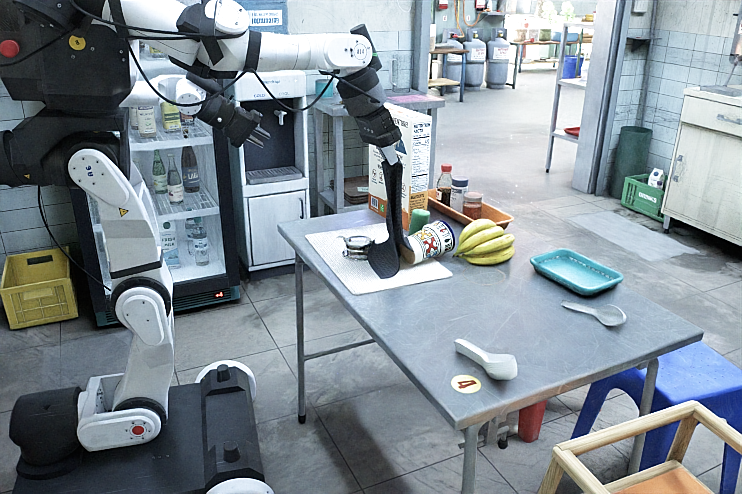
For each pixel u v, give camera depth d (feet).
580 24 13.153
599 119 12.923
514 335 3.791
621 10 11.978
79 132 4.276
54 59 3.682
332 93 9.645
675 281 9.654
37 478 4.903
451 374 3.406
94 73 3.794
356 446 6.168
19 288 7.834
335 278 4.471
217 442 5.300
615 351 3.629
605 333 3.818
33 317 8.084
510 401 3.200
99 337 7.933
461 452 6.103
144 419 4.975
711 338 8.093
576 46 37.561
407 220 5.269
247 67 3.501
